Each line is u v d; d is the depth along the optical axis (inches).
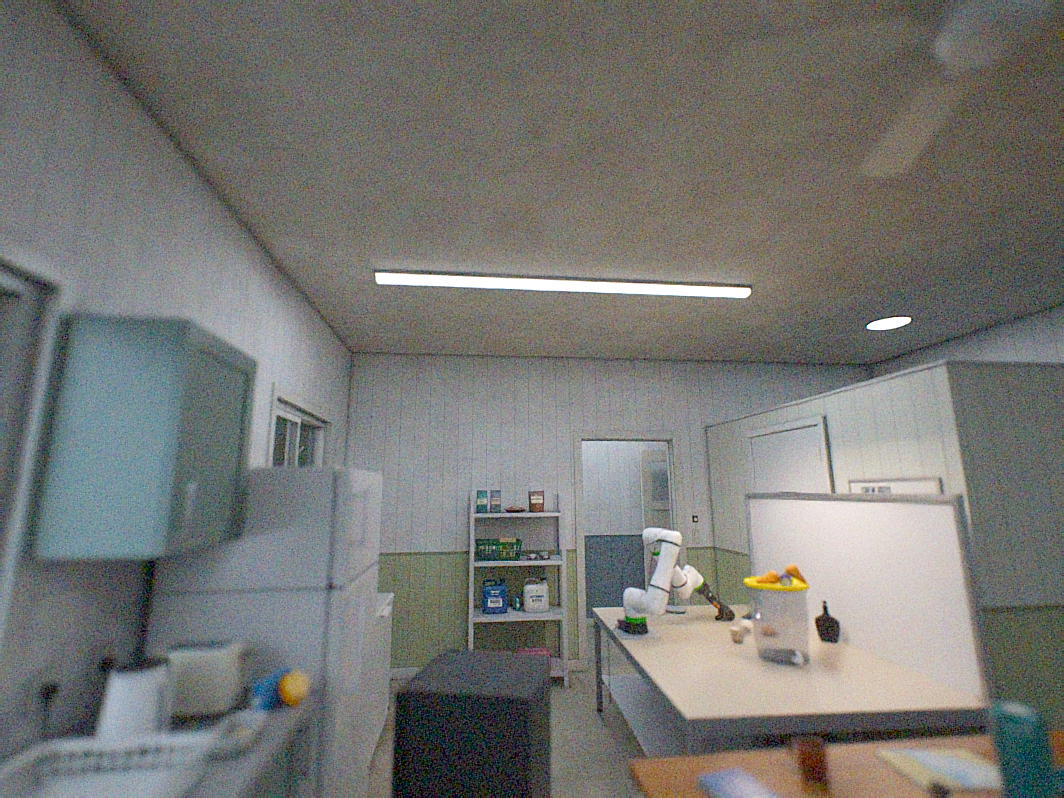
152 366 55.56
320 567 72.46
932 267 119.61
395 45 59.31
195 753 45.12
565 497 188.01
